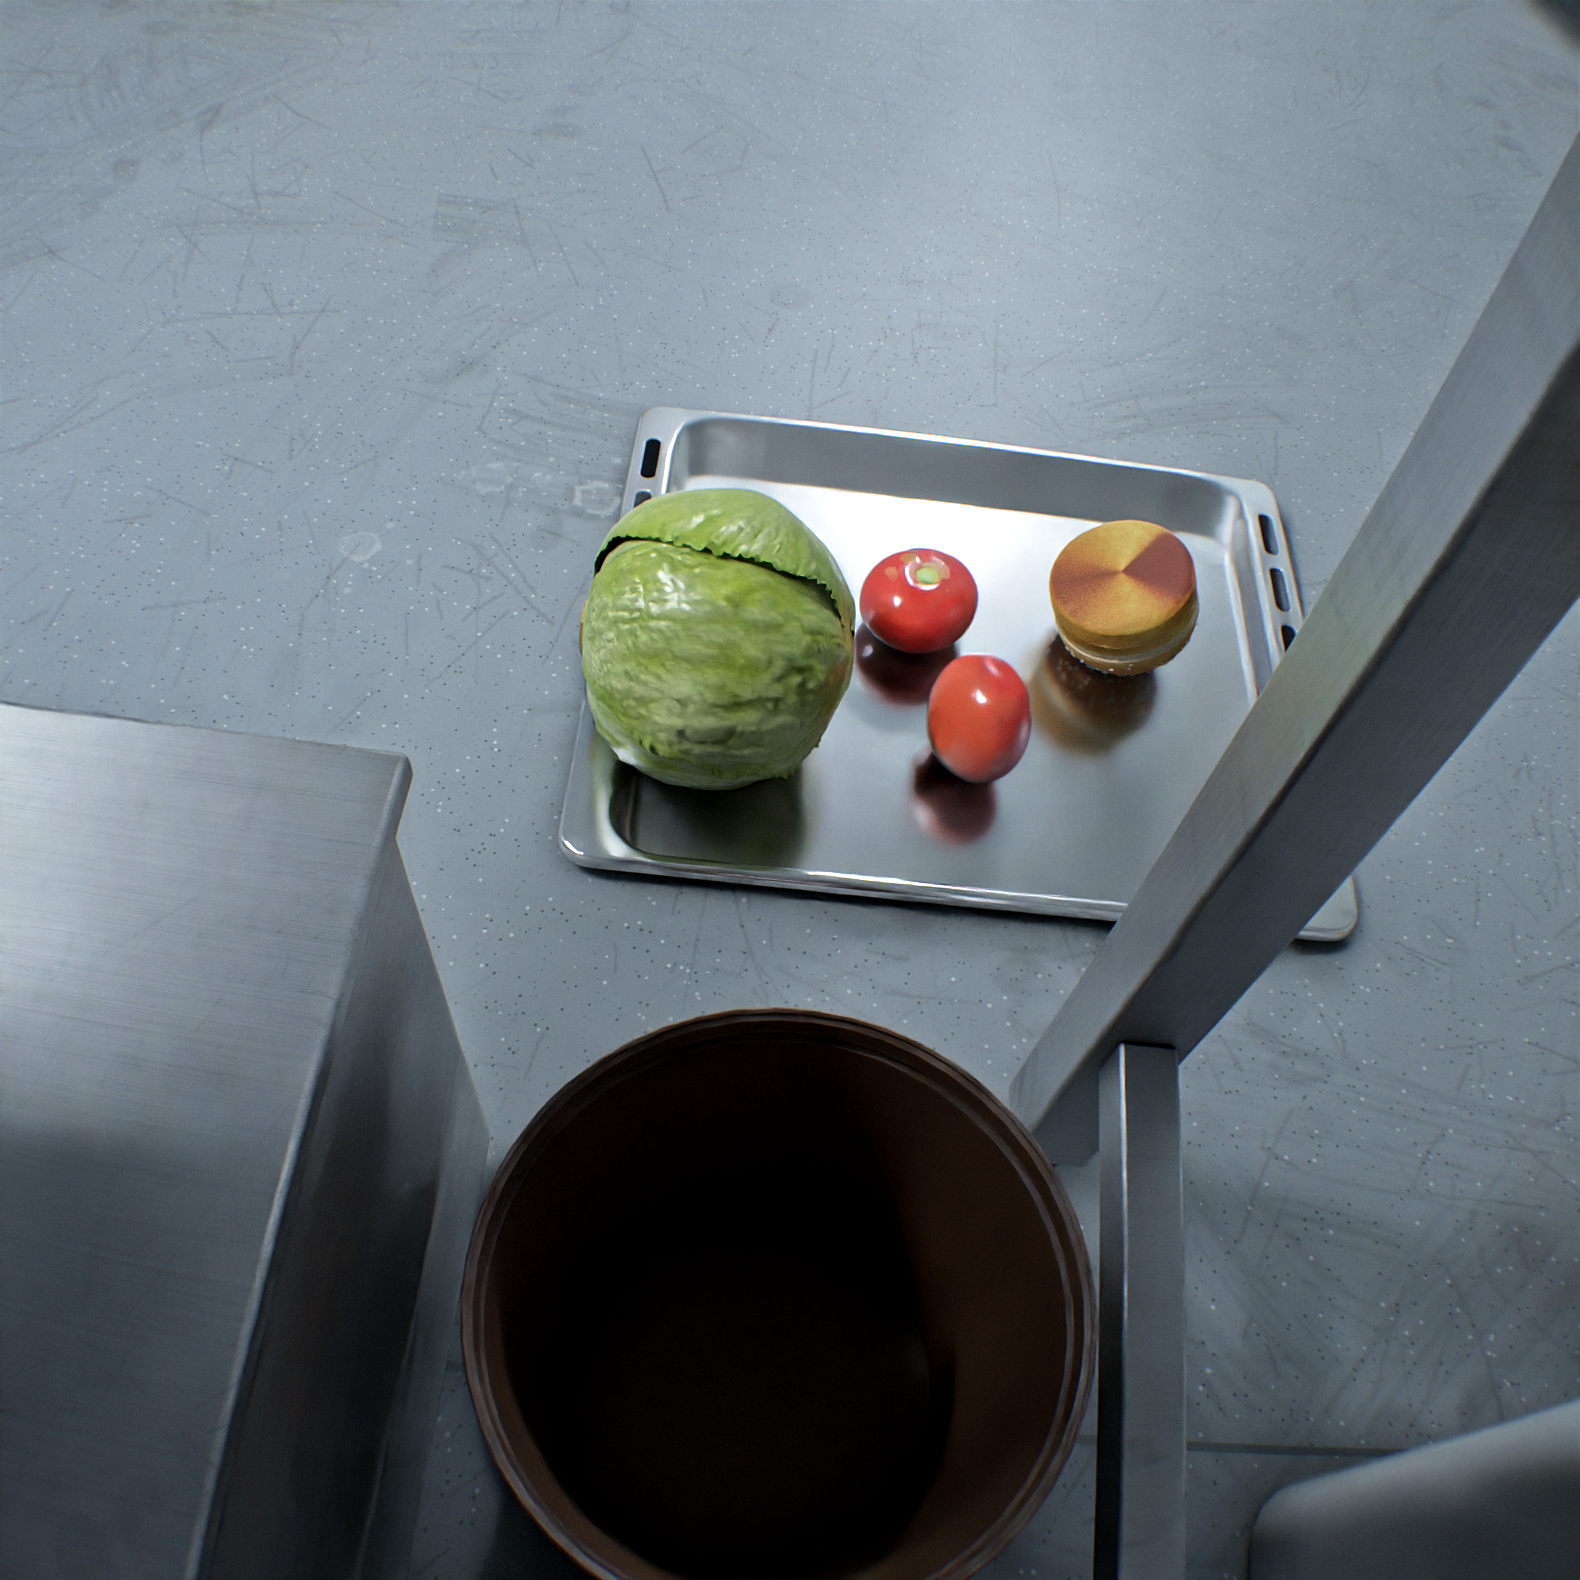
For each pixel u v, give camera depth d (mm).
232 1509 288
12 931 327
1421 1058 711
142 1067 311
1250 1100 692
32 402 922
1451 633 292
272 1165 301
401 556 857
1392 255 1150
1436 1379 614
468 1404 586
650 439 906
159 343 962
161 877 339
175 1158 300
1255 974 444
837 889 729
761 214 1092
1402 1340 624
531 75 1204
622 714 675
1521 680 871
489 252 1041
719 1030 488
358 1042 366
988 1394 514
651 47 1247
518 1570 548
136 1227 290
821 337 1005
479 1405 406
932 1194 545
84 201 1065
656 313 1008
